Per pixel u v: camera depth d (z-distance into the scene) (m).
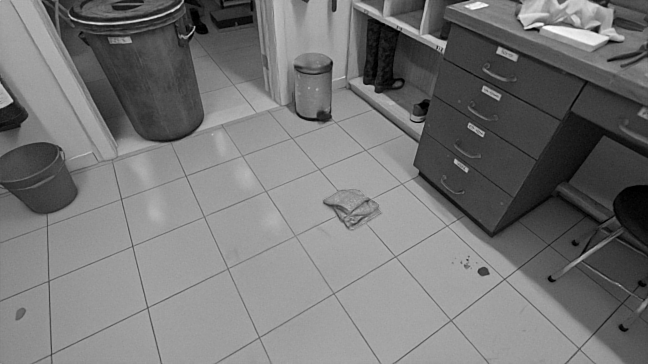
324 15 2.095
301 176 1.836
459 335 1.241
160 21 1.566
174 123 1.944
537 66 1.052
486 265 1.457
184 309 1.291
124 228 1.561
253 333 1.233
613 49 0.973
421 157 1.695
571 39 0.978
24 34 1.384
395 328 1.256
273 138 2.073
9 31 1.352
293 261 1.454
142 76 1.690
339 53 2.341
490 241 1.549
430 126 1.561
